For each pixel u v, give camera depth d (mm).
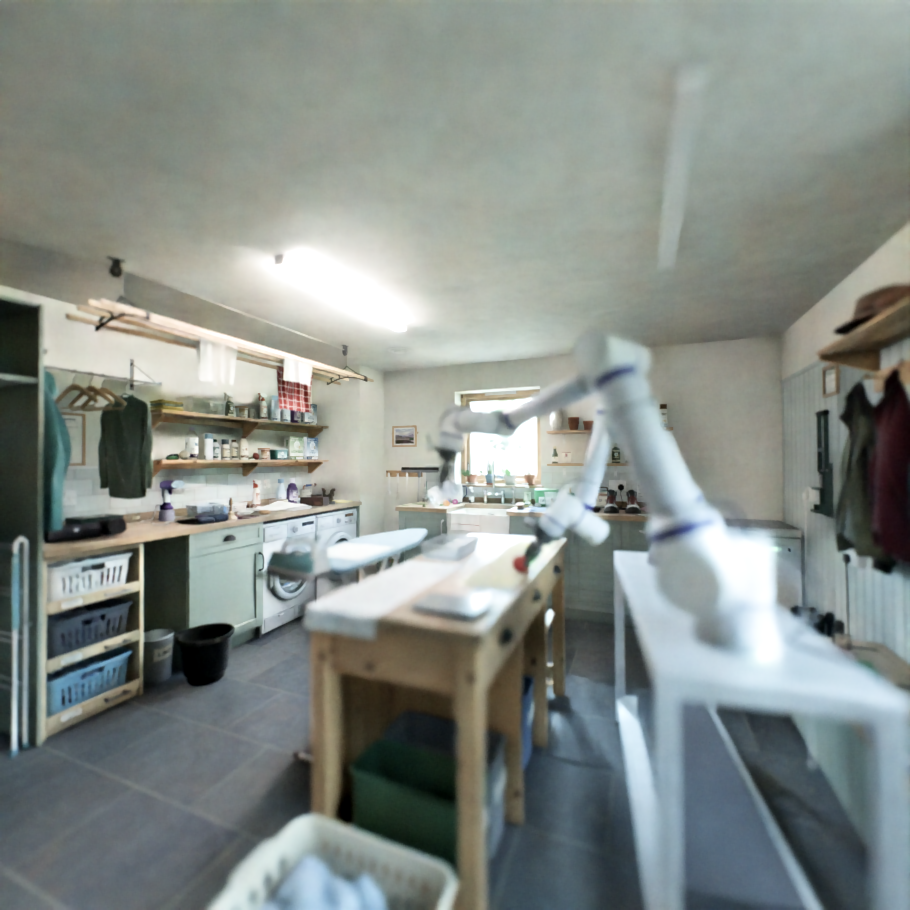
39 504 2099
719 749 1655
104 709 2389
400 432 4886
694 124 1241
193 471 3517
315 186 1593
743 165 1492
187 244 2014
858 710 887
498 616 1310
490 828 1477
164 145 1381
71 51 1063
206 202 1687
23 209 1727
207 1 949
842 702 894
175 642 2849
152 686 2639
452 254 2128
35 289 2530
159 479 3267
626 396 1131
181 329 2444
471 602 1380
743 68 1120
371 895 1218
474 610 1307
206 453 3417
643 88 1179
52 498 2113
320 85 1163
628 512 3494
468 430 1644
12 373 2195
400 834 1375
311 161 1459
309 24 1000
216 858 1496
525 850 1520
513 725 1636
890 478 1691
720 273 2365
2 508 2219
